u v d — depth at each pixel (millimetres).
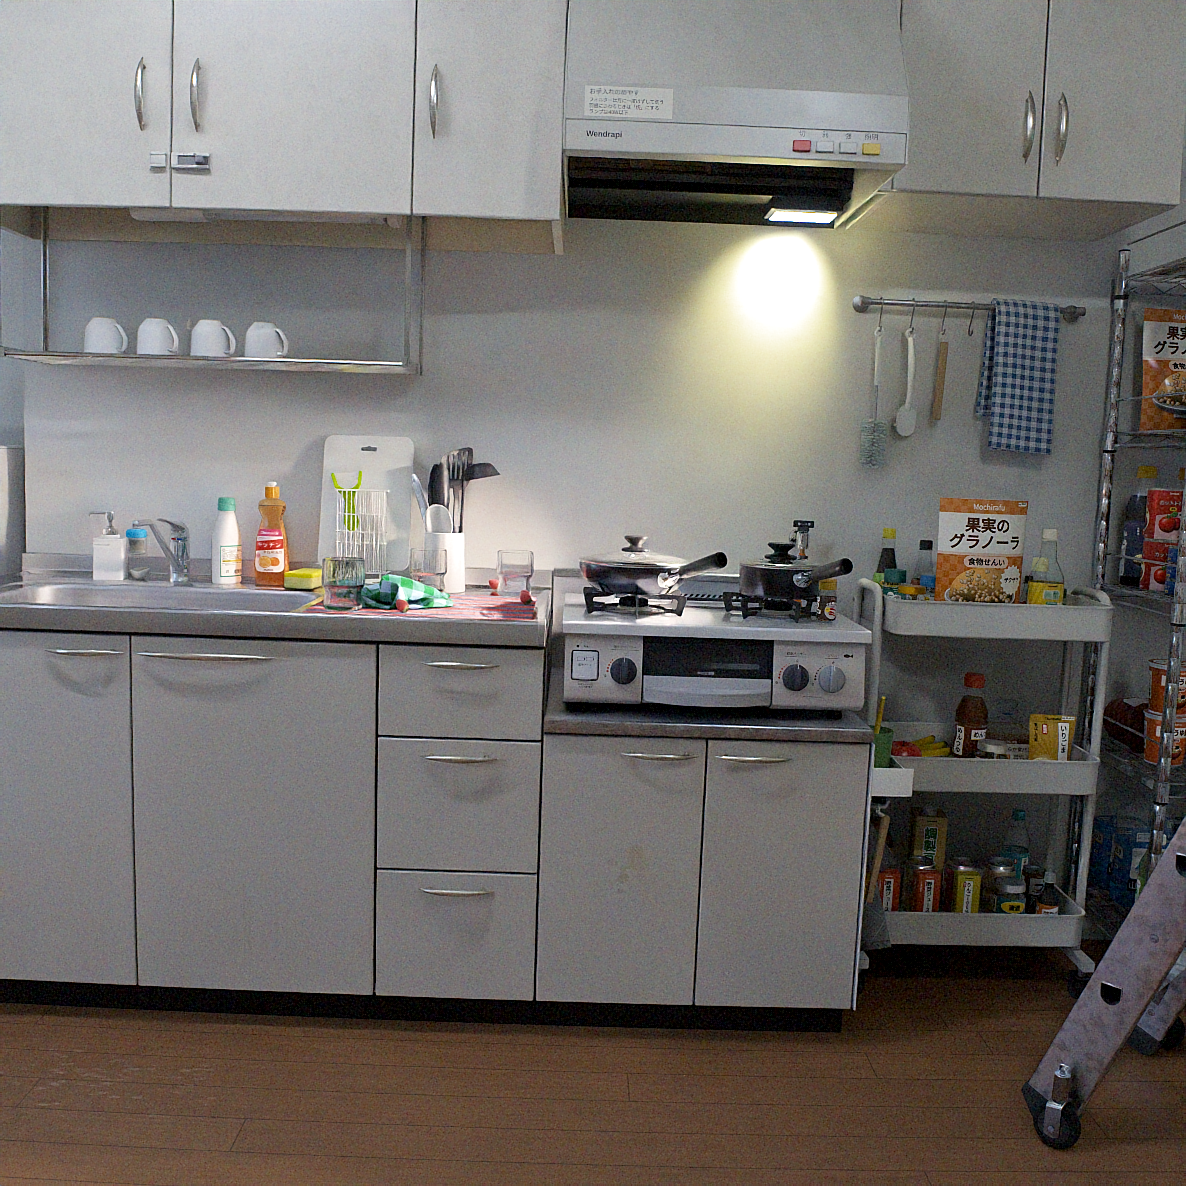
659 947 2090
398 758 2045
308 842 2062
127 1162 1691
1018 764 2246
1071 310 2441
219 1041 2062
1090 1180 1726
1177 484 2533
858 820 2065
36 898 2071
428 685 2030
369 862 2067
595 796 2056
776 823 2065
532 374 2495
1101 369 2502
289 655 2022
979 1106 1931
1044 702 2589
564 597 2534
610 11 1976
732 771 2053
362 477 2490
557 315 2480
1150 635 2573
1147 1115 1910
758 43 1950
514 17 2055
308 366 2337
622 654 2048
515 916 2081
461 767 2048
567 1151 1771
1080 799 2573
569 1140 1801
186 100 2067
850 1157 1776
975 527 2219
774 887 2079
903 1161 1769
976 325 2489
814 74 1920
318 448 2510
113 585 2370
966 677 2364
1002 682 2583
